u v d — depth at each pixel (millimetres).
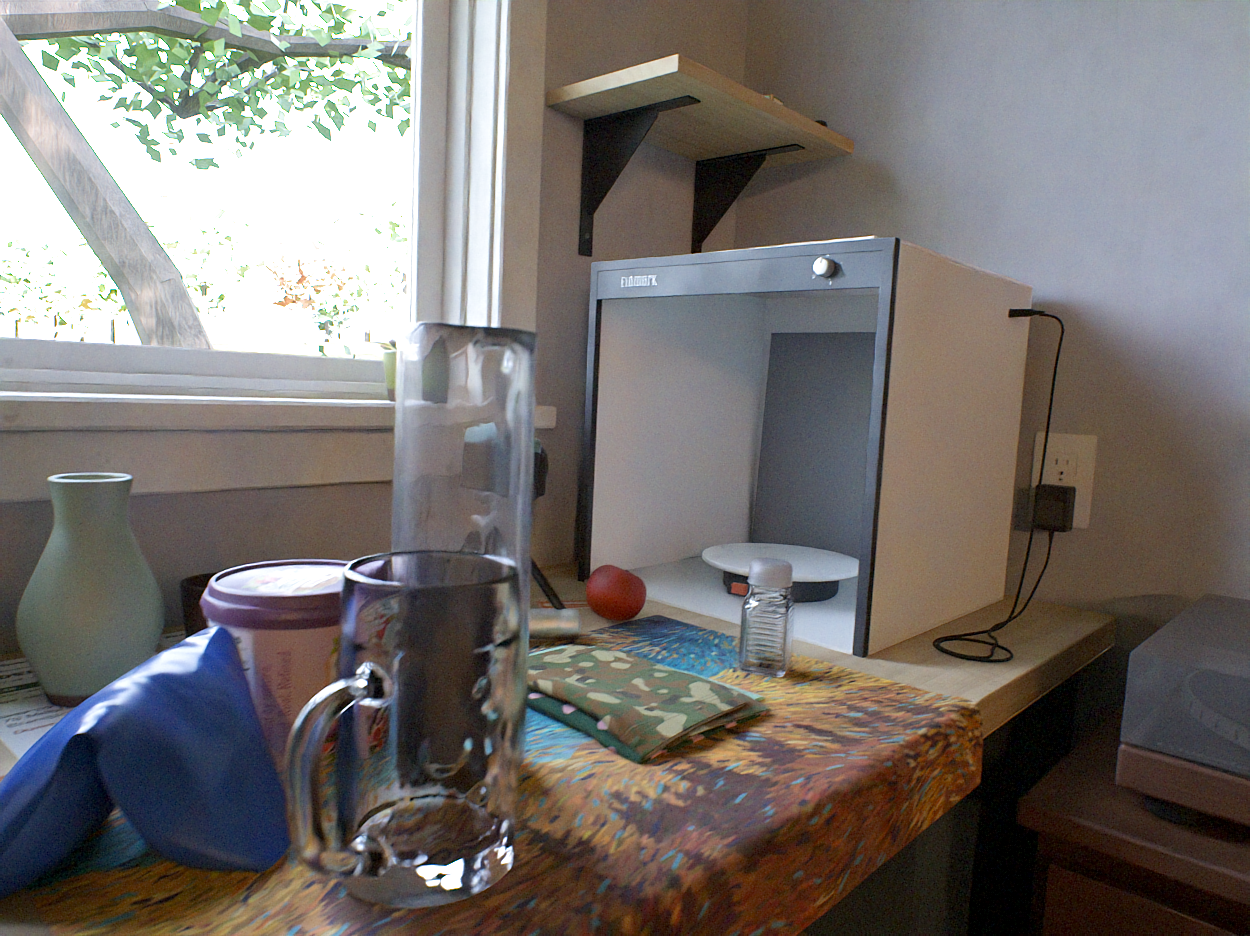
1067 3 1071
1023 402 1126
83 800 398
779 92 1354
